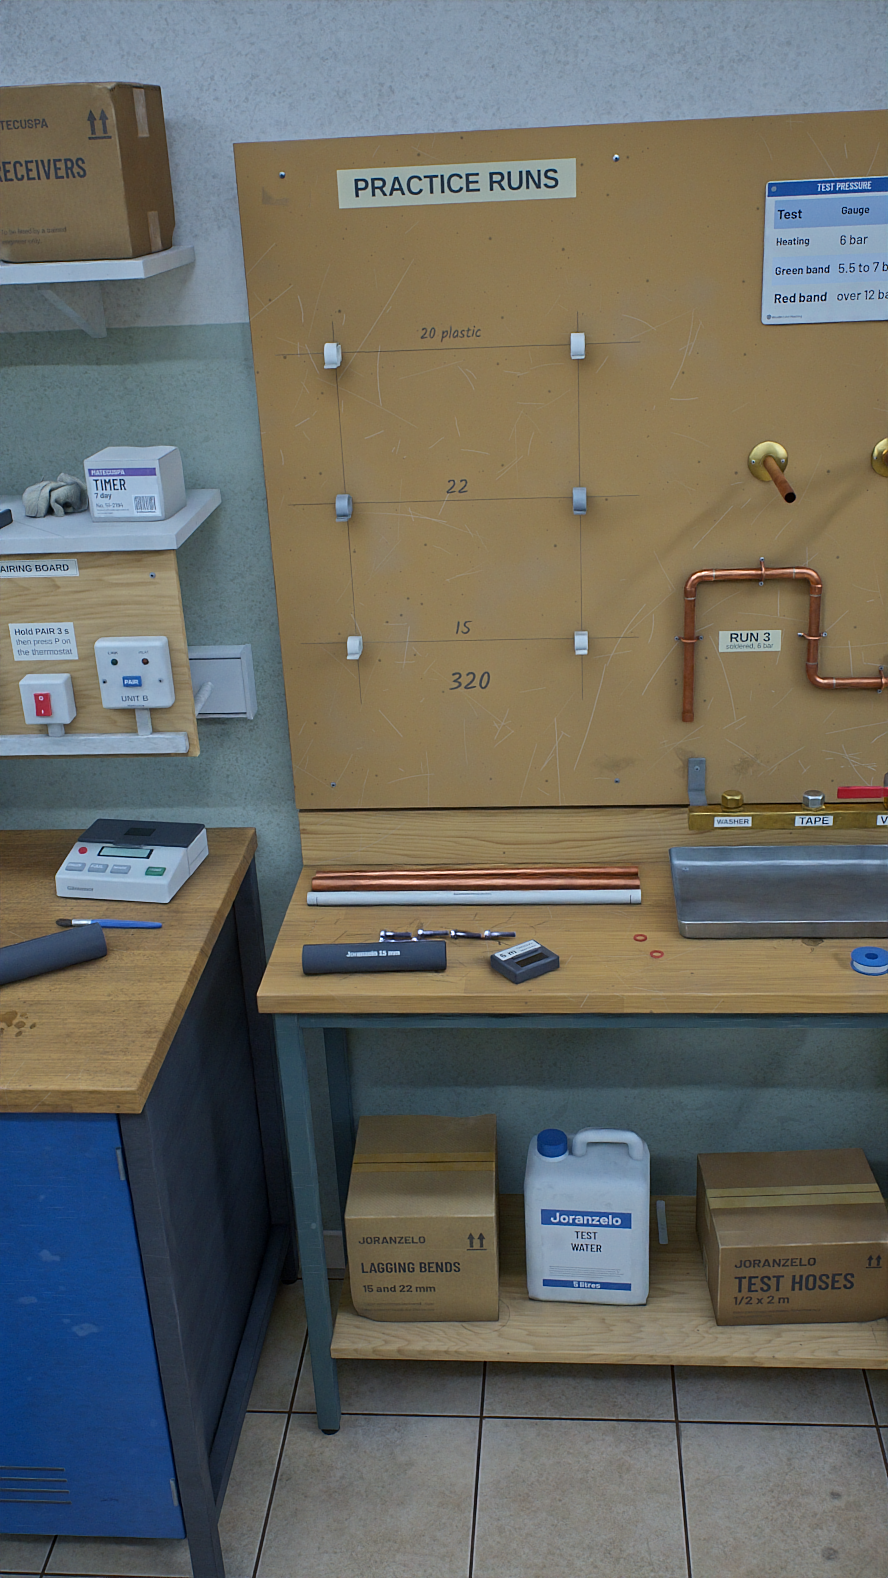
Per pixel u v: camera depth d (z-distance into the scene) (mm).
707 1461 2222
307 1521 2158
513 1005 1937
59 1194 1782
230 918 2297
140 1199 1769
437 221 1905
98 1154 1754
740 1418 2293
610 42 1839
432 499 2049
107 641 1911
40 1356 1889
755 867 2219
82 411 2070
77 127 1704
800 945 2010
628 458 2007
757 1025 1954
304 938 2092
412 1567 2080
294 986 1973
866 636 2080
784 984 1920
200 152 1925
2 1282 1844
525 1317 2260
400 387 1992
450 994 1938
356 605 2118
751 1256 2169
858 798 2178
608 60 1847
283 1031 2008
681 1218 2449
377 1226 2190
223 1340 2218
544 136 1856
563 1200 2201
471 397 1990
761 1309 2209
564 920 2104
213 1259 2164
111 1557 2118
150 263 1763
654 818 2228
